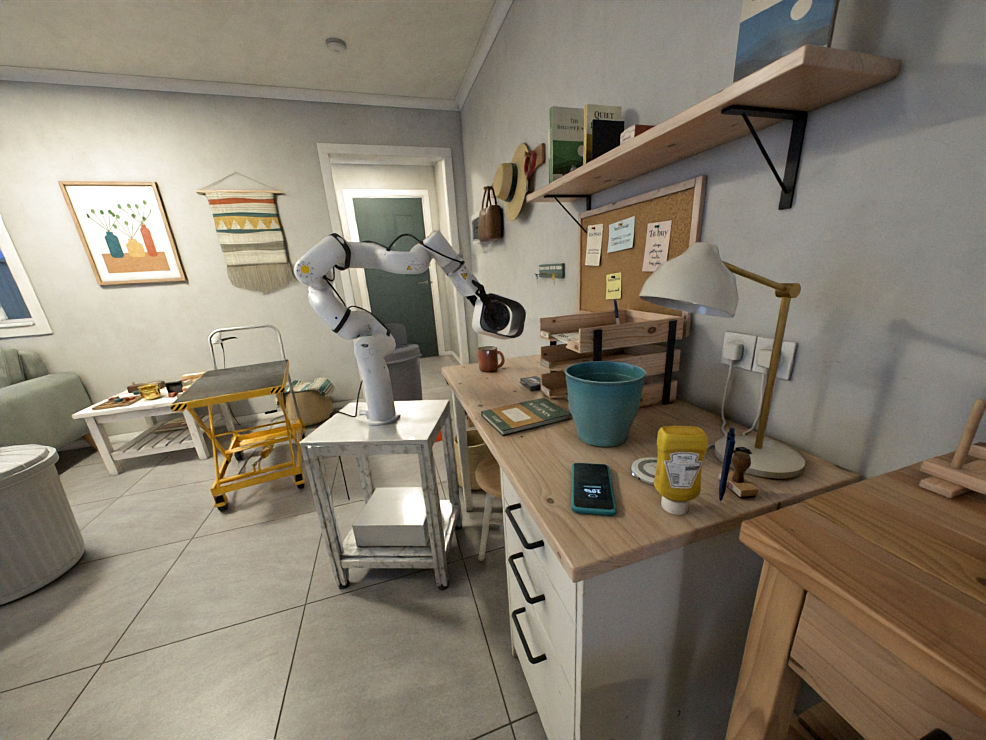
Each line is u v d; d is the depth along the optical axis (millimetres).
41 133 2259
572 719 659
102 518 1891
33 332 2497
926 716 283
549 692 778
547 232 1770
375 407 1273
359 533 1360
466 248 3252
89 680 1106
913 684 288
